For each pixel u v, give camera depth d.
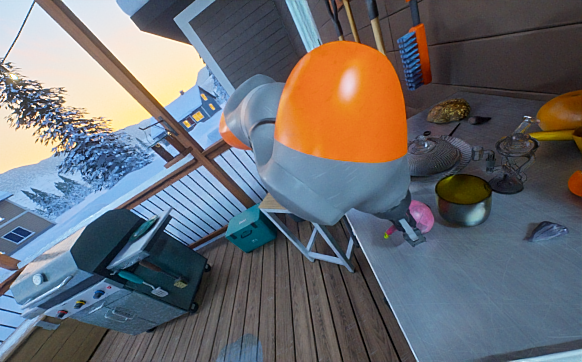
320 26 1.706
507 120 0.477
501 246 0.301
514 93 0.521
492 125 0.489
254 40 3.630
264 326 1.281
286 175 0.155
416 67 0.691
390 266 0.362
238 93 0.457
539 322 0.231
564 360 0.202
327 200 0.153
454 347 0.249
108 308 1.397
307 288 1.341
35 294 1.214
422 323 0.281
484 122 0.510
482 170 0.412
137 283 1.363
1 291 2.031
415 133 0.624
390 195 0.202
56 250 1.250
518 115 0.472
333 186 0.145
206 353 1.348
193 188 3.422
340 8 1.195
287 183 0.153
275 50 3.759
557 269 0.255
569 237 0.271
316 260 1.461
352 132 0.127
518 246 0.291
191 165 1.772
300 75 0.142
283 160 0.159
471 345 0.244
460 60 0.619
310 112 0.132
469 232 0.338
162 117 1.490
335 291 1.218
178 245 1.802
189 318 1.674
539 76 0.452
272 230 1.863
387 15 0.834
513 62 0.487
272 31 3.589
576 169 0.327
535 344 0.221
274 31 3.593
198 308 1.709
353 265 1.285
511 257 0.286
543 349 0.216
